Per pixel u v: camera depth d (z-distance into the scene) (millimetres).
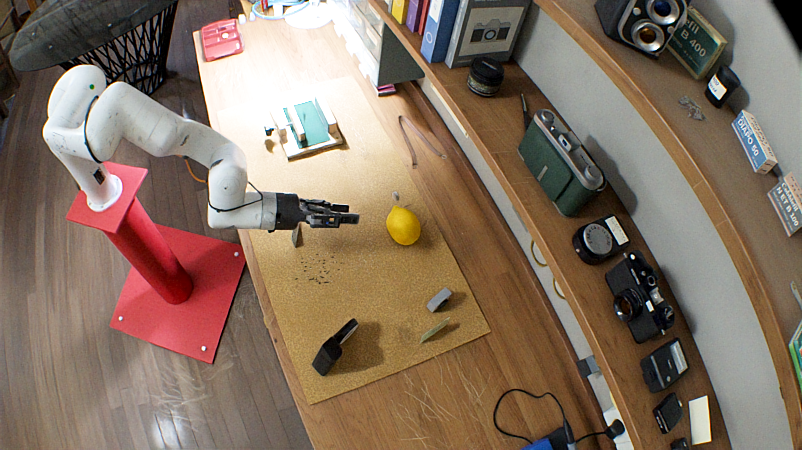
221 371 1638
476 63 691
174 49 2462
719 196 301
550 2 409
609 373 534
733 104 376
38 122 2147
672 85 367
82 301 1688
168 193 1970
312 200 935
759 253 280
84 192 1089
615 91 585
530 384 937
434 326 979
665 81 367
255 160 1136
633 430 498
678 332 564
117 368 1582
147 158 2054
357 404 893
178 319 1697
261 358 1679
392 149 1186
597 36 383
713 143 334
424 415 893
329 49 1369
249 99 1241
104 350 1607
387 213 1095
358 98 1264
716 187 305
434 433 877
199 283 1775
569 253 607
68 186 1946
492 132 695
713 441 482
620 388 521
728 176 316
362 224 1076
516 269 1050
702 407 477
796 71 249
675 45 391
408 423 883
